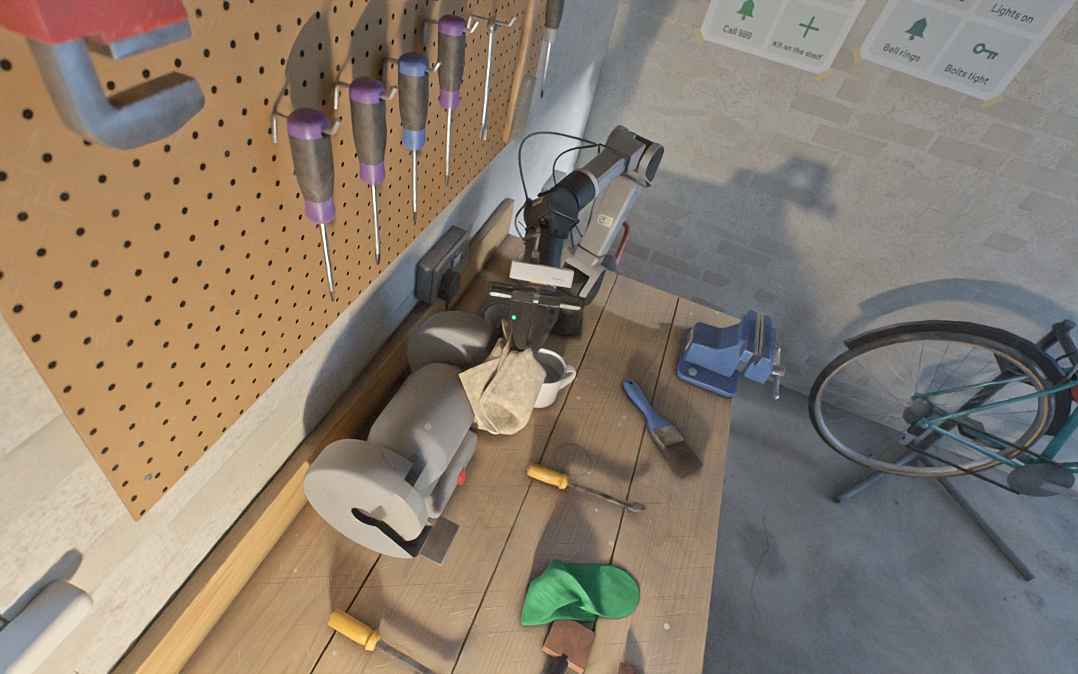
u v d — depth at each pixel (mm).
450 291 1018
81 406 399
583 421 1062
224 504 680
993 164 1756
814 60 1751
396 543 795
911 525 2138
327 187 493
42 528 437
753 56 1803
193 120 398
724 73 1862
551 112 1520
